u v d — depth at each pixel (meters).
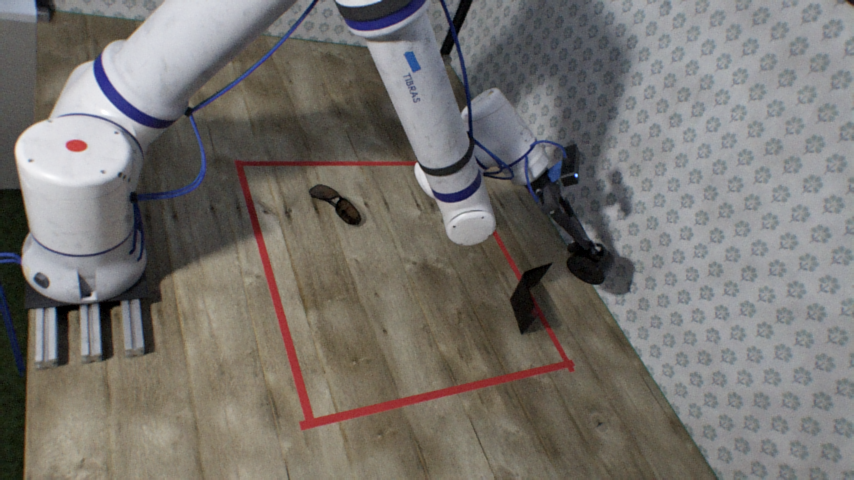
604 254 1.289
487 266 1.495
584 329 1.462
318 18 1.877
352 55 1.962
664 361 1.393
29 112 1.993
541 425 1.224
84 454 0.900
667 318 1.379
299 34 1.897
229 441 0.986
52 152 0.862
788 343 1.138
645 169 1.410
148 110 0.965
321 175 1.509
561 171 1.169
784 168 1.126
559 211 1.233
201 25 0.882
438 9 2.014
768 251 1.161
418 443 1.101
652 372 1.426
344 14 0.774
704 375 1.302
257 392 1.060
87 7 1.603
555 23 1.654
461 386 1.220
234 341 1.112
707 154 1.265
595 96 1.537
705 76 1.259
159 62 0.920
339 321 1.225
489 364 1.285
